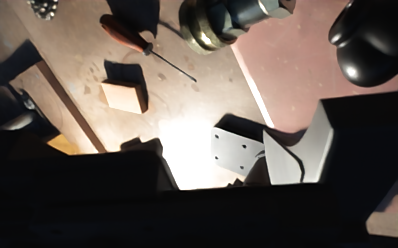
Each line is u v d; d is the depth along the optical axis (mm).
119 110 485
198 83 358
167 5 314
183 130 428
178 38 333
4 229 65
